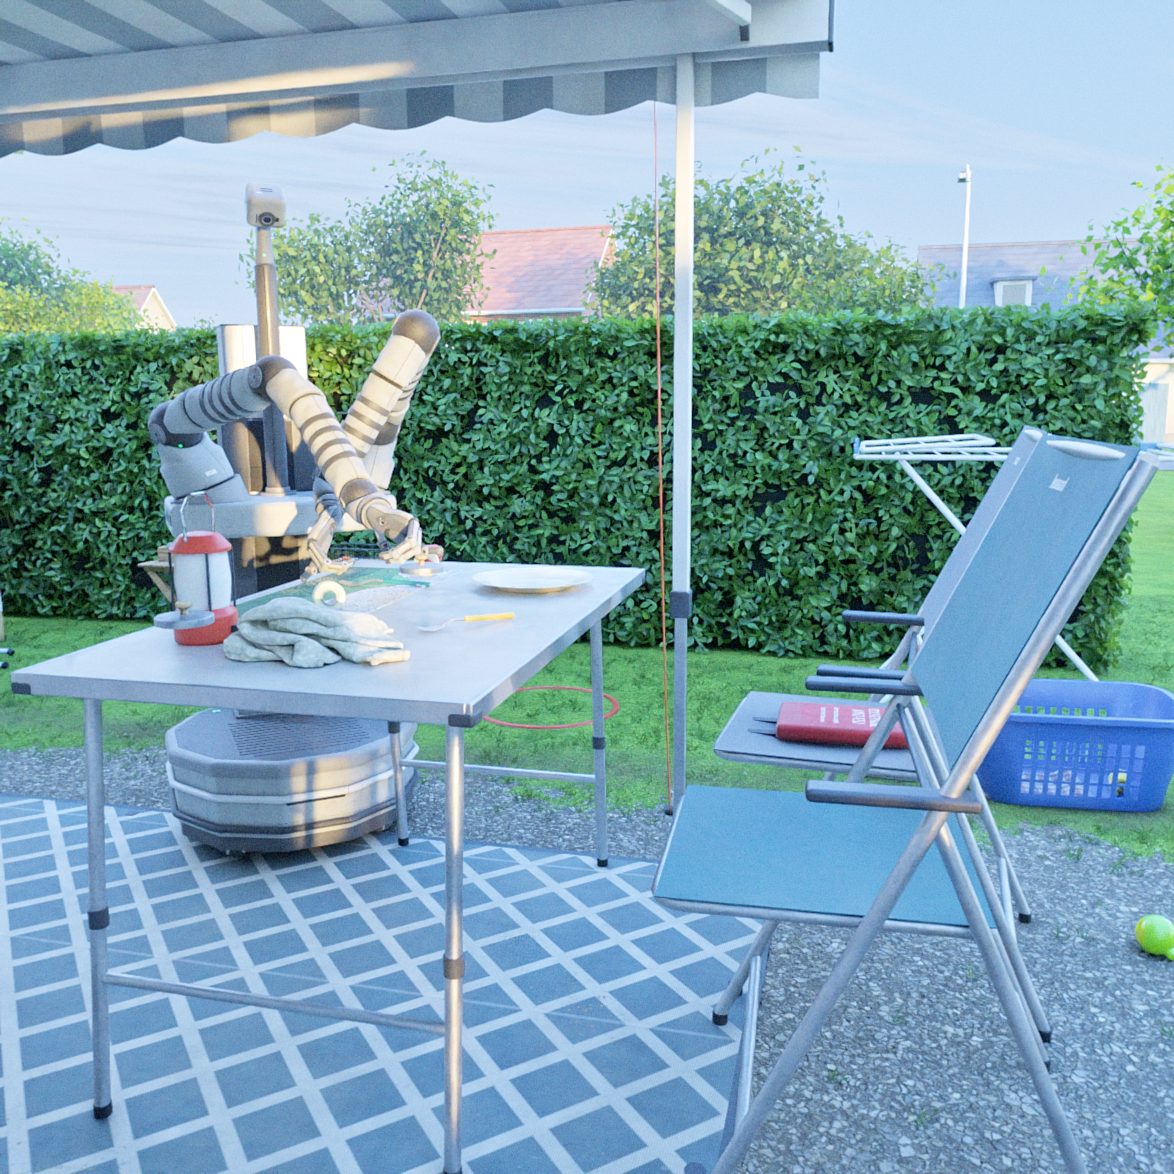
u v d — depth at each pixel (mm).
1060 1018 1864
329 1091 1676
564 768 3148
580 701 3847
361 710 1359
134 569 5311
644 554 4561
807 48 2042
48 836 2671
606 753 3279
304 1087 1686
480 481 4659
